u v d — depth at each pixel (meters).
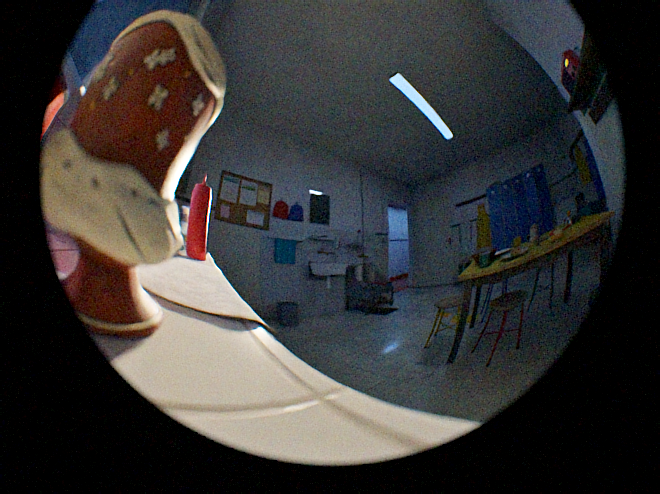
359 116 2.433
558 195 1.210
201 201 0.340
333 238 2.570
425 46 1.332
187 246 0.289
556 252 0.236
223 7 0.768
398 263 5.741
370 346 1.051
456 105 2.021
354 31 1.303
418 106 2.057
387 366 0.645
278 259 2.014
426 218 3.945
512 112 1.772
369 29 1.267
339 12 1.112
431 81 1.749
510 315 0.530
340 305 2.350
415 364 0.572
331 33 1.332
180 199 1.554
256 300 1.706
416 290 3.149
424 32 1.178
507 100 1.602
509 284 1.212
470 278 0.666
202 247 0.311
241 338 0.051
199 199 0.338
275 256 2.007
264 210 2.210
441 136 2.712
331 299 2.309
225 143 2.131
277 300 1.859
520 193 1.964
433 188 4.182
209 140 1.988
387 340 1.127
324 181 2.966
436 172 3.982
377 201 3.620
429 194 4.232
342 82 1.910
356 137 2.875
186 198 1.612
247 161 2.272
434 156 3.318
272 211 2.251
